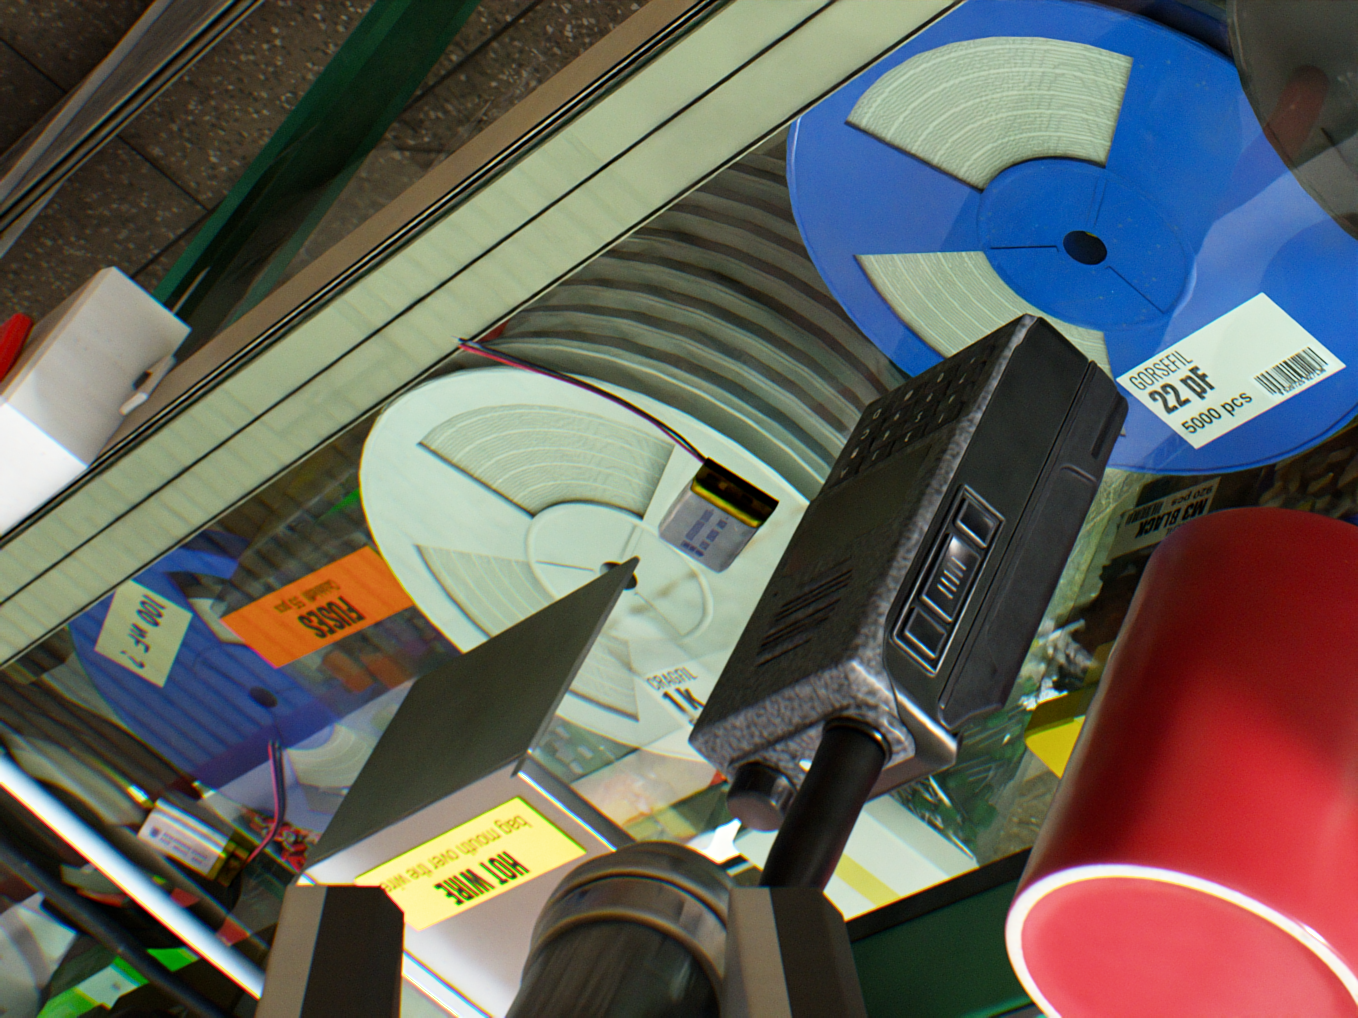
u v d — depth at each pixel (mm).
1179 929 633
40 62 2320
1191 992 646
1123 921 638
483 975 813
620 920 252
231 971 987
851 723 602
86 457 860
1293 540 680
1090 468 664
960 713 612
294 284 812
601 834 740
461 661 834
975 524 633
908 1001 789
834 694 605
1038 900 641
